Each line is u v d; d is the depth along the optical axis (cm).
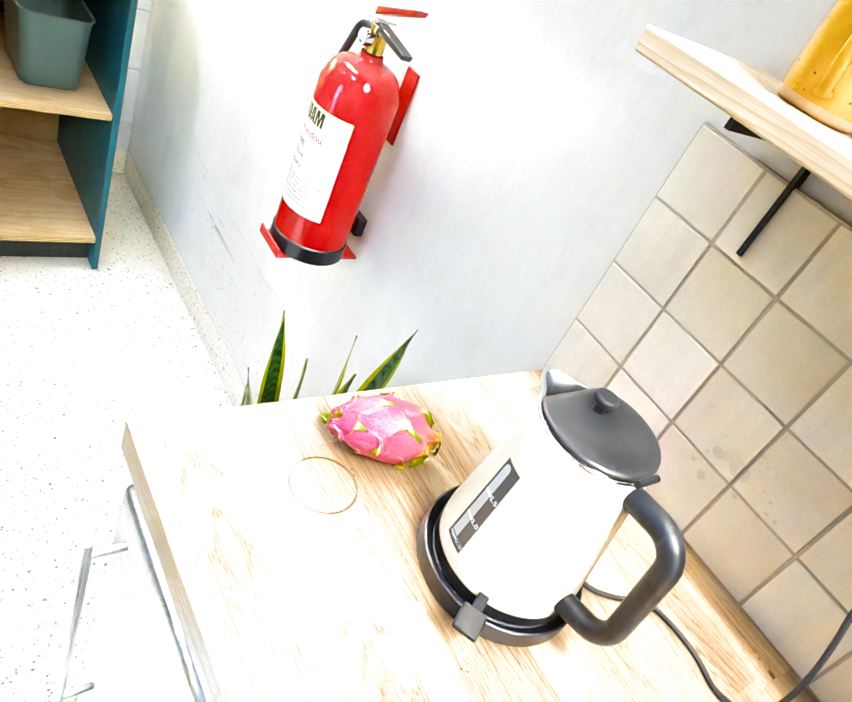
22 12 171.1
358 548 67.8
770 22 77.6
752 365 80.8
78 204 219.6
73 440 169.4
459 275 120.6
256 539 64.0
